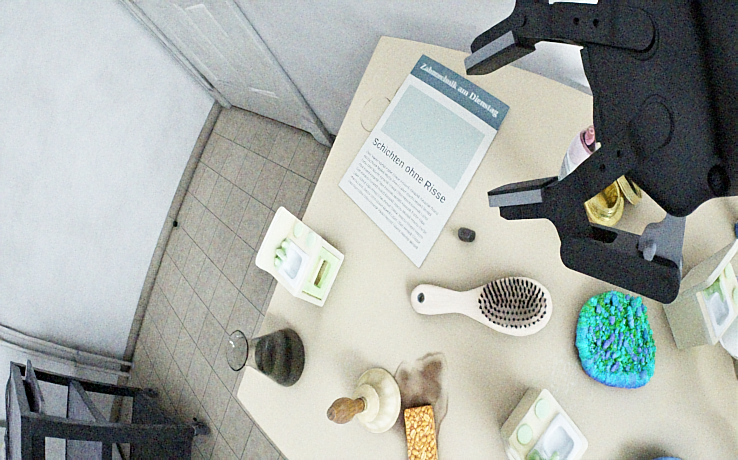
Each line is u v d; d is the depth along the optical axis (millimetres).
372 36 754
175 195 2028
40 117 1065
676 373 281
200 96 1999
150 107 1693
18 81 888
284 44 1016
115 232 1675
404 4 605
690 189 68
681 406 264
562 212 122
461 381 423
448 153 521
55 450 1196
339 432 473
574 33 95
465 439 398
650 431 281
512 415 366
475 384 414
